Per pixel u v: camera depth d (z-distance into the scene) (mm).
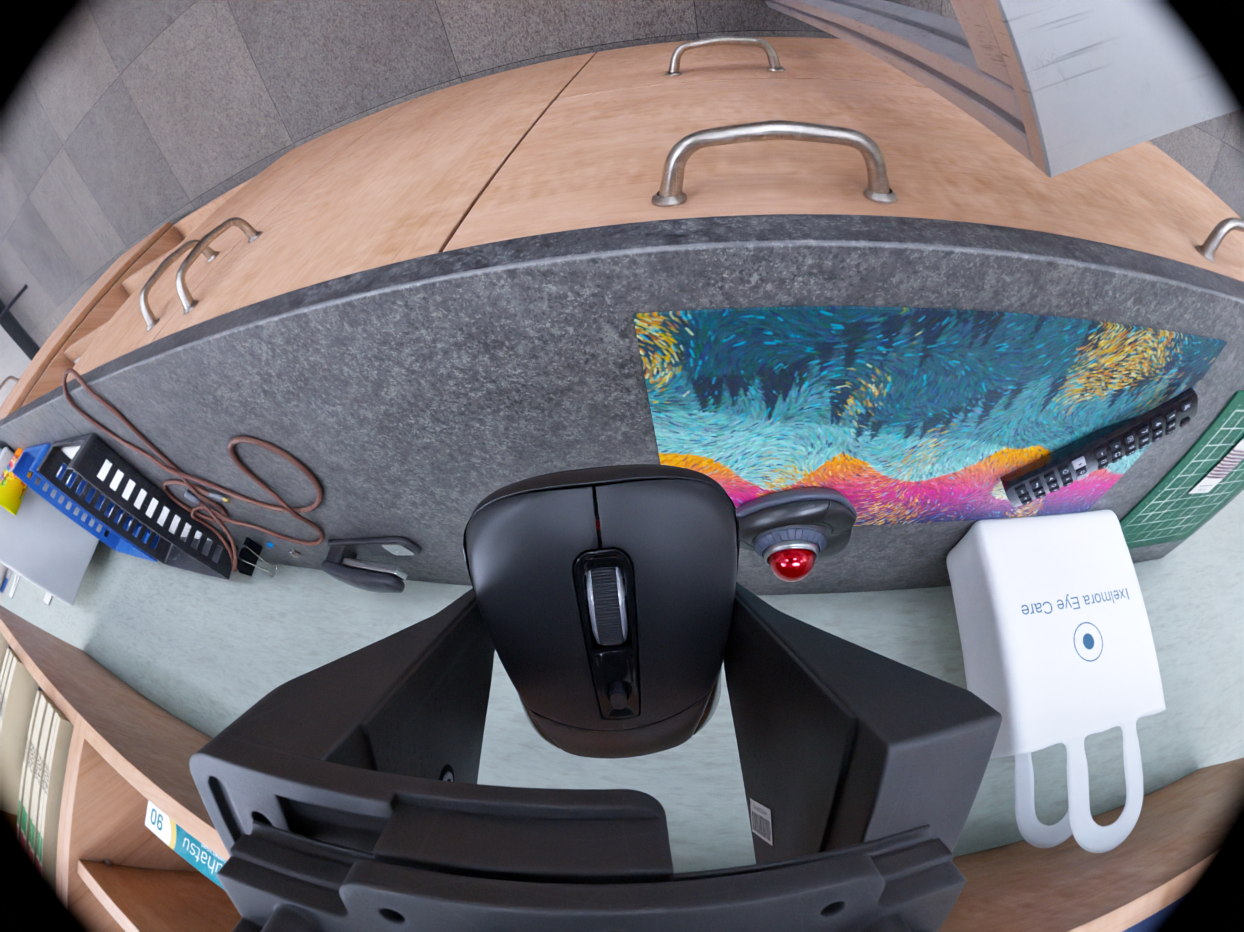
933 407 265
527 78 629
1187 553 419
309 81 776
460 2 670
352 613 627
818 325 229
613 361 268
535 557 94
